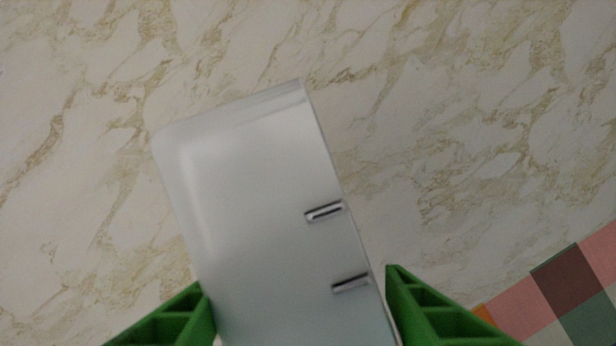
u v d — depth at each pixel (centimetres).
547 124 27.5
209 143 10.4
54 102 26.1
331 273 10.5
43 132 26.2
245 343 10.6
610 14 27.2
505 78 27.2
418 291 11.4
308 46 26.5
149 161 26.6
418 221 27.6
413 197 27.5
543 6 27.0
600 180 28.0
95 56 26.0
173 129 10.6
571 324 28.7
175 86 26.3
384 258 27.7
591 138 27.7
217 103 26.5
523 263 28.1
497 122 27.4
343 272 10.5
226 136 10.4
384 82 26.9
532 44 27.1
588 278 28.5
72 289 26.9
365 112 26.9
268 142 10.4
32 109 26.0
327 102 26.8
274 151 10.4
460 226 27.8
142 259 27.0
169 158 10.5
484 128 27.4
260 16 26.2
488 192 27.7
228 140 10.4
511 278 28.2
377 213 27.5
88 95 26.1
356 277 10.5
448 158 27.4
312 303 10.5
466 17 26.8
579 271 28.4
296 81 10.6
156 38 26.1
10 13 25.6
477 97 27.2
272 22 26.3
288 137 10.4
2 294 26.8
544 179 27.8
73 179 26.4
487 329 9.0
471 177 27.6
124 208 26.7
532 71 27.2
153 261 27.0
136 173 26.6
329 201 10.4
